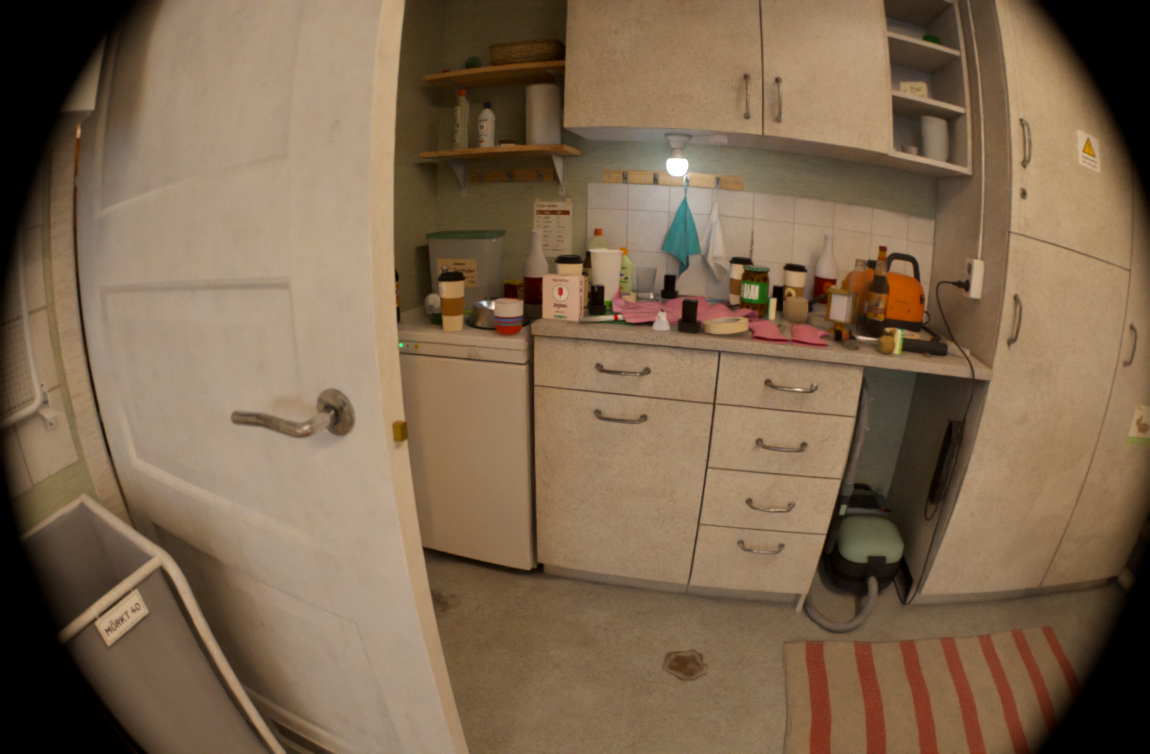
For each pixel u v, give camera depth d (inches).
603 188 73.96
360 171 17.06
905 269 66.57
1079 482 45.83
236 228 19.19
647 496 60.65
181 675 21.05
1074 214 37.89
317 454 21.49
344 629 25.90
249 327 20.73
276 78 17.00
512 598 65.73
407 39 62.51
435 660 25.00
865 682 47.93
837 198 66.64
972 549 52.61
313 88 16.46
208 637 22.88
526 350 59.39
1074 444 45.00
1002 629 50.14
